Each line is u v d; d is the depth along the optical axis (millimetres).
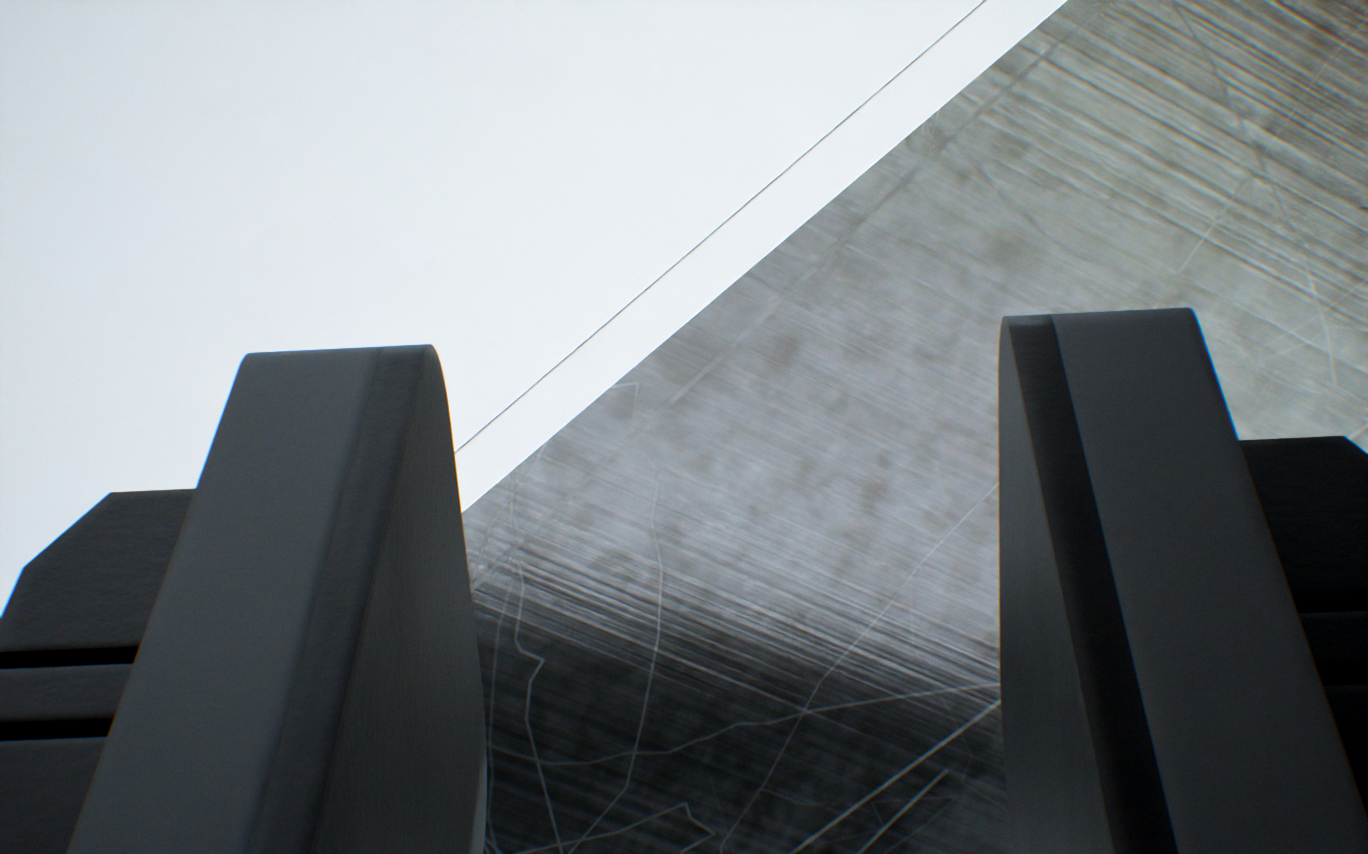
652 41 130
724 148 133
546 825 235
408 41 127
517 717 228
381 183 131
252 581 82
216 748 74
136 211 129
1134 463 85
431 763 92
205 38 125
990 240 212
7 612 89
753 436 218
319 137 129
